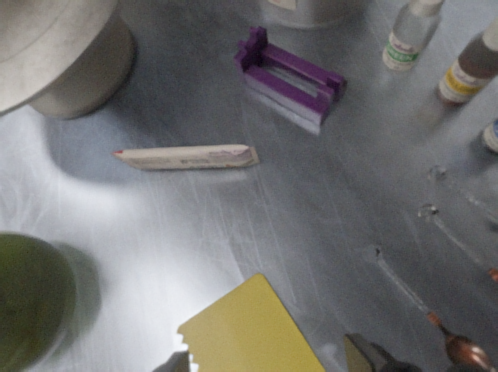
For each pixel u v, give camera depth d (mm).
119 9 248
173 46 368
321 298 262
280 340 258
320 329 256
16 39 257
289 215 286
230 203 301
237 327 267
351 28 326
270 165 303
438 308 243
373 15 325
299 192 290
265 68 334
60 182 348
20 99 238
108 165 341
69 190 343
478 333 233
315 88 307
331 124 302
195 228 301
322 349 251
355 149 291
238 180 306
